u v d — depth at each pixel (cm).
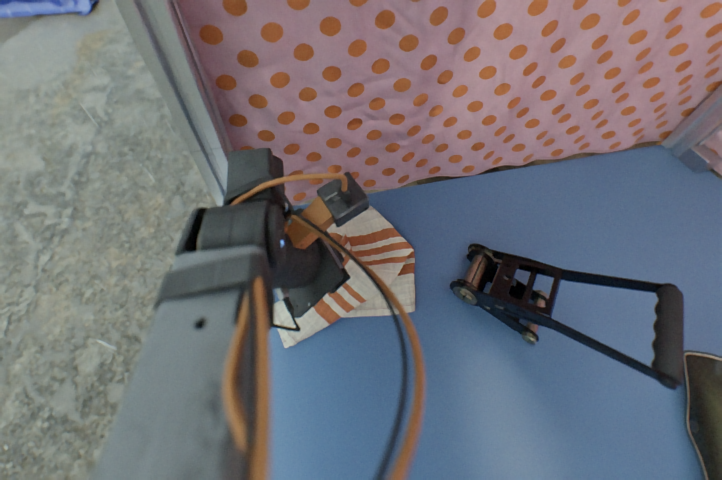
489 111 53.7
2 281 126.0
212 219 23.9
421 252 54.7
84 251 133.8
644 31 48.3
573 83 53.0
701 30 50.2
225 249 21.5
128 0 27.7
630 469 37.0
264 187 31.0
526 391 41.9
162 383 15.2
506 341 45.7
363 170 58.8
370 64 42.9
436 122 54.0
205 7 34.1
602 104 58.6
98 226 141.8
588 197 62.3
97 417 98.2
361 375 43.0
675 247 55.4
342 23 37.6
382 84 45.7
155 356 16.2
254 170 33.3
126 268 129.1
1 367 106.7
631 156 69.5
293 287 36.1
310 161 54.4
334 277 36.5
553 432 39.2
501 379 42.7
